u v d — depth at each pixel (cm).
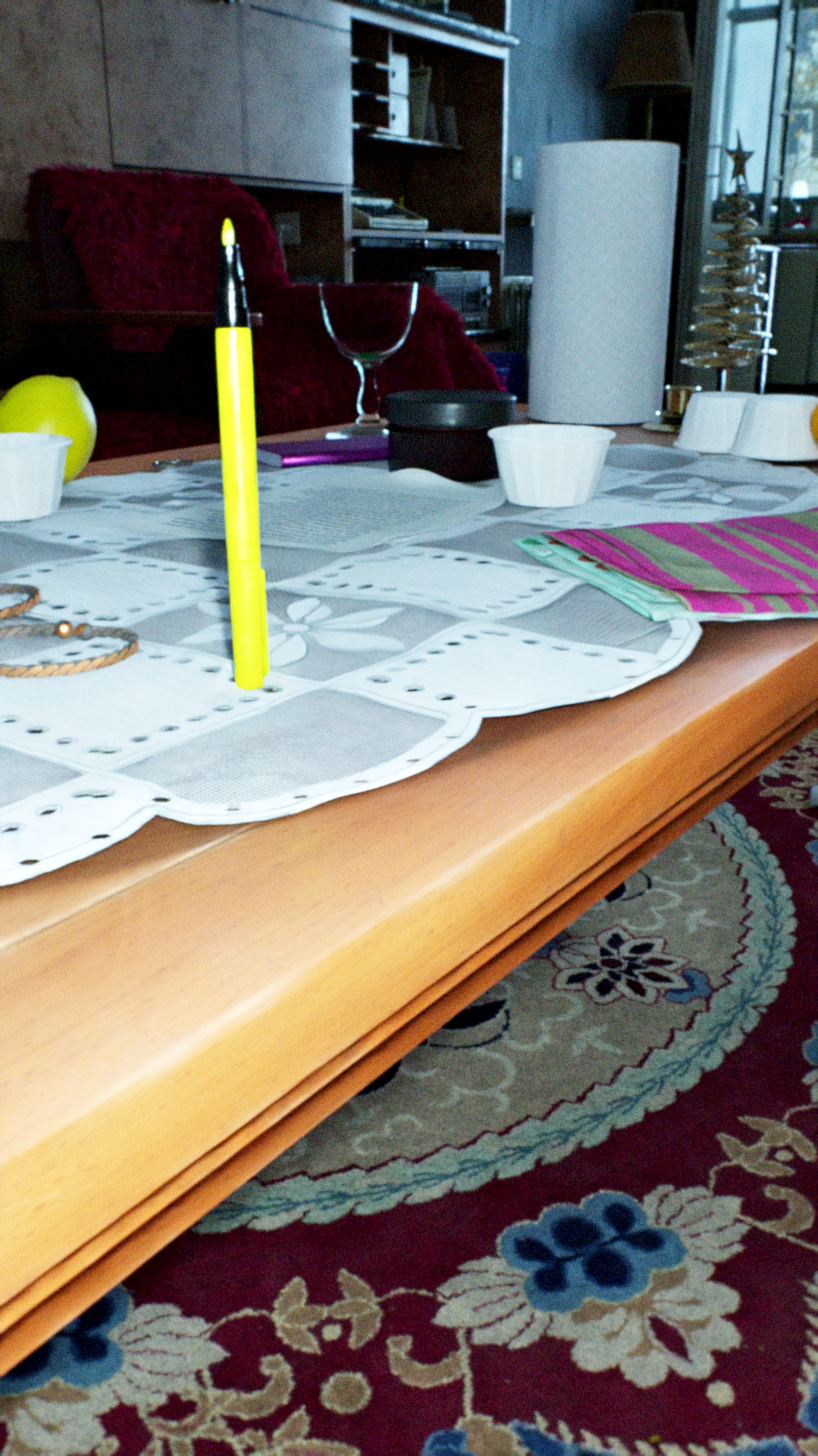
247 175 302.4
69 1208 20.6
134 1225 24.6
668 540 57.8
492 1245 85.6
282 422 226.7
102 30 258.5
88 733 36.7
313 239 347.4
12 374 253.7
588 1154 94.3
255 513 38.7
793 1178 91.7
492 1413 73.0
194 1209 33.3
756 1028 109.9
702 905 131.2
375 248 397.0
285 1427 72.2
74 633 47.8
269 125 305.6
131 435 209.4
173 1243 85.8
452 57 402.9
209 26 282.9
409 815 31.6
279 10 301.0
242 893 27.6
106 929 26.1
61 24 249.5
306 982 24.7
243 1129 26.9
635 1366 76.1
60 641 46.8
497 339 415.9
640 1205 89.1
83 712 38.3
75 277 243.4
